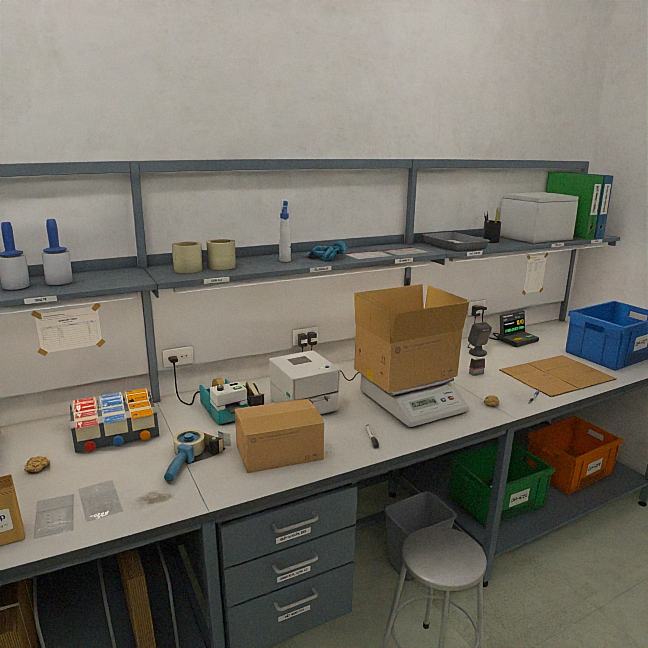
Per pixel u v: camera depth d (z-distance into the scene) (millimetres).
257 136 2045
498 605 2199
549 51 2584
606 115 2835
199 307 2088
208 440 1798
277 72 2007
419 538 1815
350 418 2011
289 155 2127
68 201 1807
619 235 2876
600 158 2908
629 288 2867
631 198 2782
